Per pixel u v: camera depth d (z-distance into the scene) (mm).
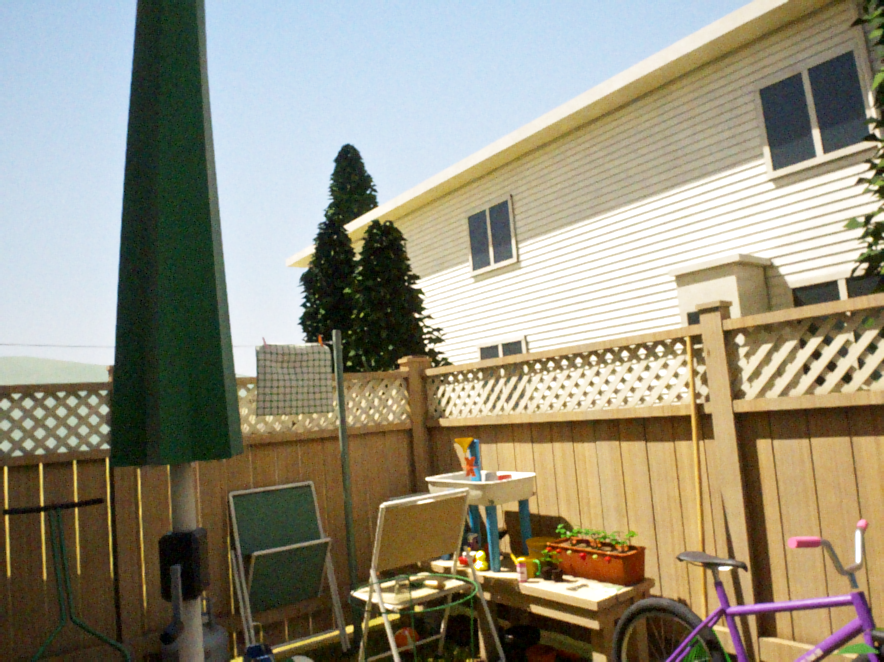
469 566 3281
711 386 2592
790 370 2365
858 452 2179
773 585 2409
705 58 7999
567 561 2944
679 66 8168
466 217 11978
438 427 4136
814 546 1772
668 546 2787
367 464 3939
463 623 3458
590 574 2839
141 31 1039
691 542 2697
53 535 2699
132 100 1027
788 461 2377
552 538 3188
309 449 3725
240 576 3240
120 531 3023
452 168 11596
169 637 857
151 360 940
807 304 7118
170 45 1026
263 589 3306
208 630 2921
